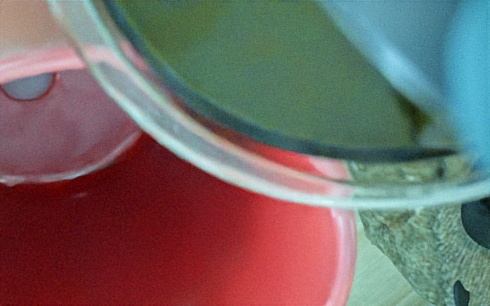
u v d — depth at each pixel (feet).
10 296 0.778
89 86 0.834
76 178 0.880
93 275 0.801
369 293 1.080
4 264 0.802
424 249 0.882
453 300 0.880
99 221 0.842
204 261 0.749
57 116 0.843
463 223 0.843
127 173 0.865
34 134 0.849
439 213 0.851
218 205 0.756
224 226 0.742
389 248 0.927
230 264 0.723
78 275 0.803
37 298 0.783
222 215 0.747
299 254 0.644
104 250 0.818
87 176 0.879
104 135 0.864
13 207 0.855
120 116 0.858
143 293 0.771
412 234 0.887
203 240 0.760
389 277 1.073
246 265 0.707
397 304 1.099
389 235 0.916
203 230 0.764
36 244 0.829
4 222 0.839
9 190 0.867
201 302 0.732
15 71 0.485
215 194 0.762
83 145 0.866
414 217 0.875
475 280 0.872
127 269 0.795
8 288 0.784
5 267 0.800
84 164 0.878
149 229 0.812
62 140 0.859
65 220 0.851
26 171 0.870
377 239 0.941
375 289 1.079
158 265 0.781
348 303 1.082
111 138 0.868
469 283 0.873
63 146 0.862
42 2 0.547
